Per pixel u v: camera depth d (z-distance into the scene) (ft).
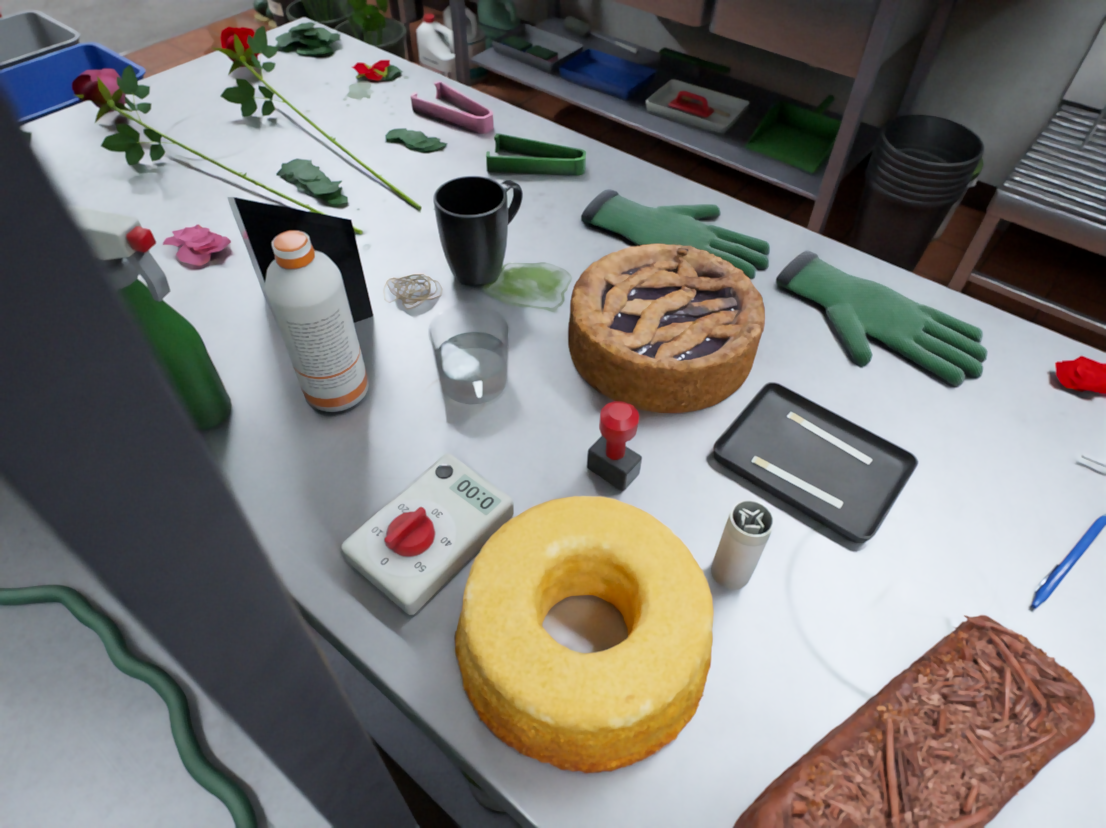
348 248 2.505
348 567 2.074
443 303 2.809
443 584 2.016
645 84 8.676
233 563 0.687
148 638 1.868
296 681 0.885
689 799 1.693
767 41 6.624
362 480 2.269
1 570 1.990
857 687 1.864
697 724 1.802
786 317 2.770
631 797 1.695
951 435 2.402
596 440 2.378
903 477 2.264
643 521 1.905
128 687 1.787
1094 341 6.947
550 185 3.340
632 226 3.056
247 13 11.736
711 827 1.657
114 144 3.355
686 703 1.706
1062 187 6.223
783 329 2.726
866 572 2.075
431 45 9.466
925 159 7.036
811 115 7.894
